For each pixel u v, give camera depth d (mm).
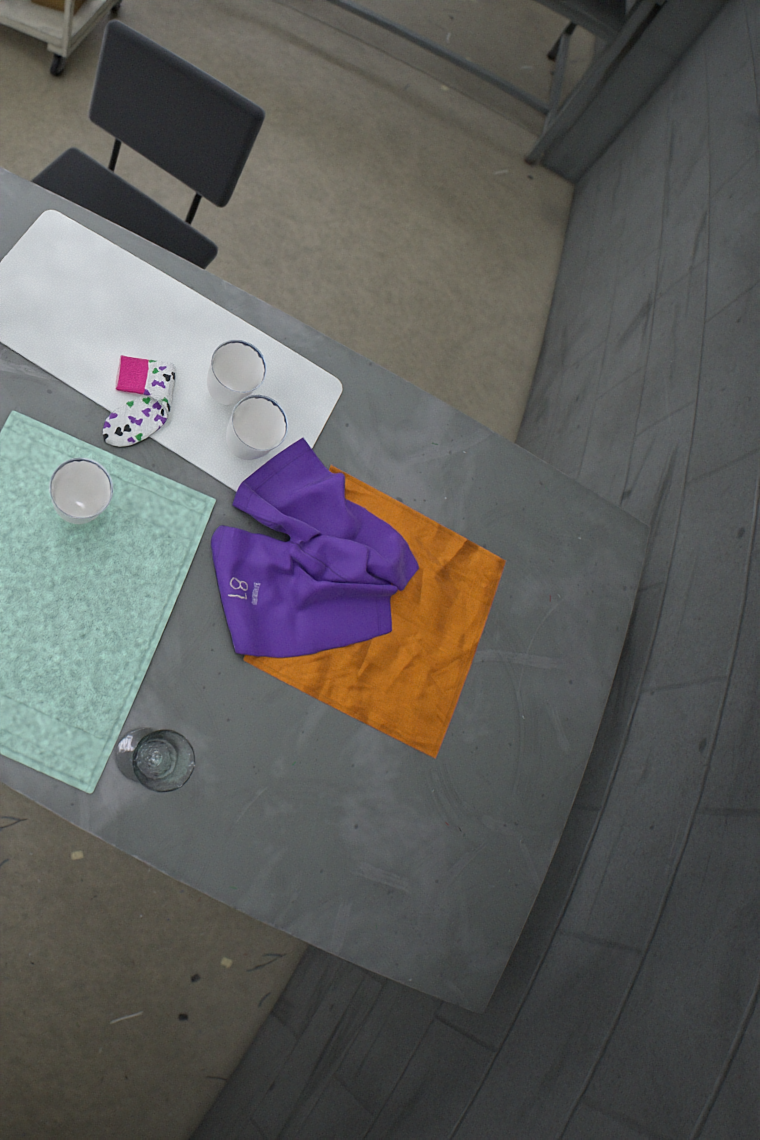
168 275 1221
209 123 1486
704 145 1555
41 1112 1300
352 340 2154
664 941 646
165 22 2693
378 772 910
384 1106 876
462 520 1062
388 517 1061
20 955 1468
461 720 937
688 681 893
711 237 1383
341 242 2300
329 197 2373
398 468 1095
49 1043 1377
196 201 1706
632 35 1986
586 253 2111
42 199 1275
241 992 1432
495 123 2576
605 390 1626
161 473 1083
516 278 2278
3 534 1035
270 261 2257
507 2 2923
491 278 2272
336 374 1157
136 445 1099
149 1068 1352
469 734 929
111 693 950
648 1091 507
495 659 973
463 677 962
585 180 2374
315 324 2172
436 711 943
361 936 815
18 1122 1287
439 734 929
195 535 1042
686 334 1352
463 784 899
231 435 1029
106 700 946
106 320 1178
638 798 857
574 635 986
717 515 1014
